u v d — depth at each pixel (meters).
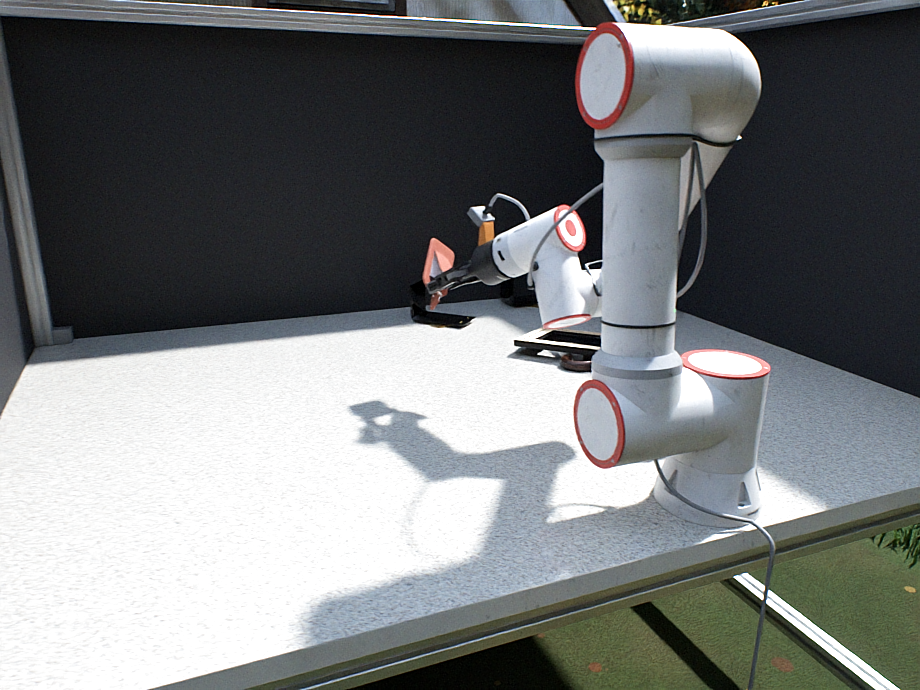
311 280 1.958
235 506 1.014
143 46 1.651
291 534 0.946
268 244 1.886
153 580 0.851
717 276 1.912
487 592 0.833
